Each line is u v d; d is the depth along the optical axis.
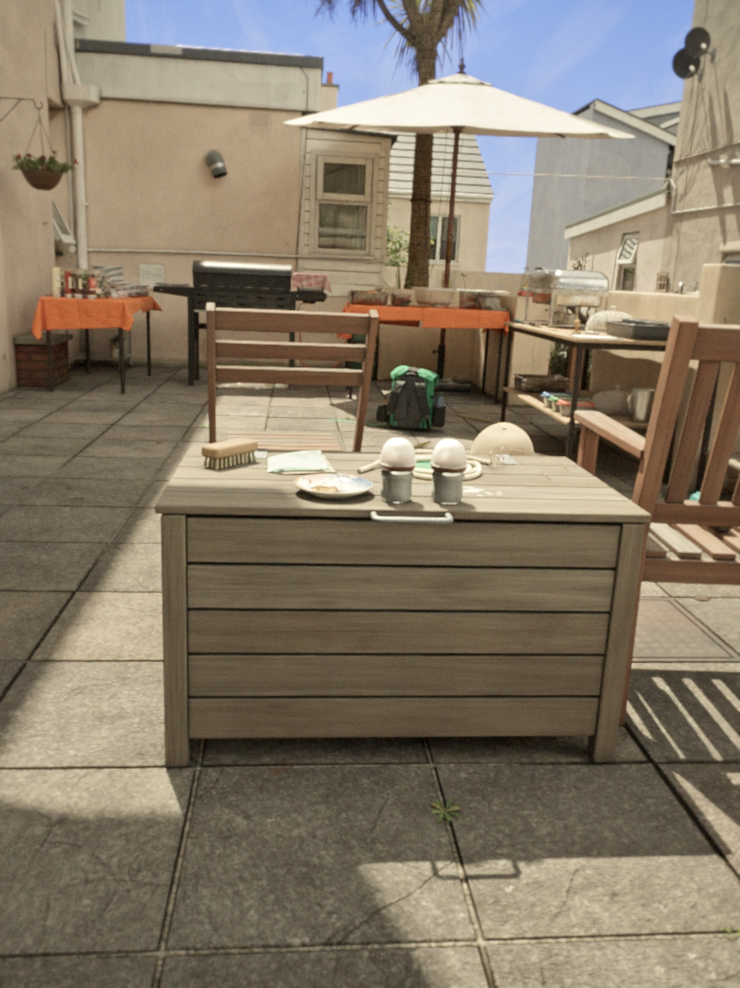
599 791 1.638
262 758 1.695
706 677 2.147
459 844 1.464
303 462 1.843
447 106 5.979
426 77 7.997
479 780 1.655
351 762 1.696
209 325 2.069
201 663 1.603
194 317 7.312
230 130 7.881
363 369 2.229
